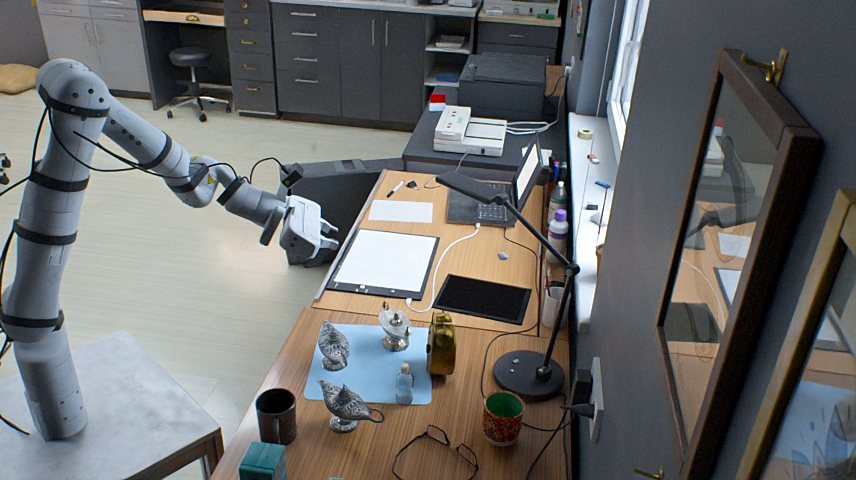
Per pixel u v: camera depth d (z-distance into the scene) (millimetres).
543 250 2186
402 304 1902
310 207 1543
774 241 494
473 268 2078
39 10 5263
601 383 1301
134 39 5253
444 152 2690
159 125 5071
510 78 2930
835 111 448
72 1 5187
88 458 1360
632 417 981
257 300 3216
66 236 1214
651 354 905
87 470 1335
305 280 3377
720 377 557
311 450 1437
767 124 508
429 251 2138
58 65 1130
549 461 1435
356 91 4990
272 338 2978
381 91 4960
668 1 1068
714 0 789
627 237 1199
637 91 1272
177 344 2918
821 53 480
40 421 1366
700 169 713
